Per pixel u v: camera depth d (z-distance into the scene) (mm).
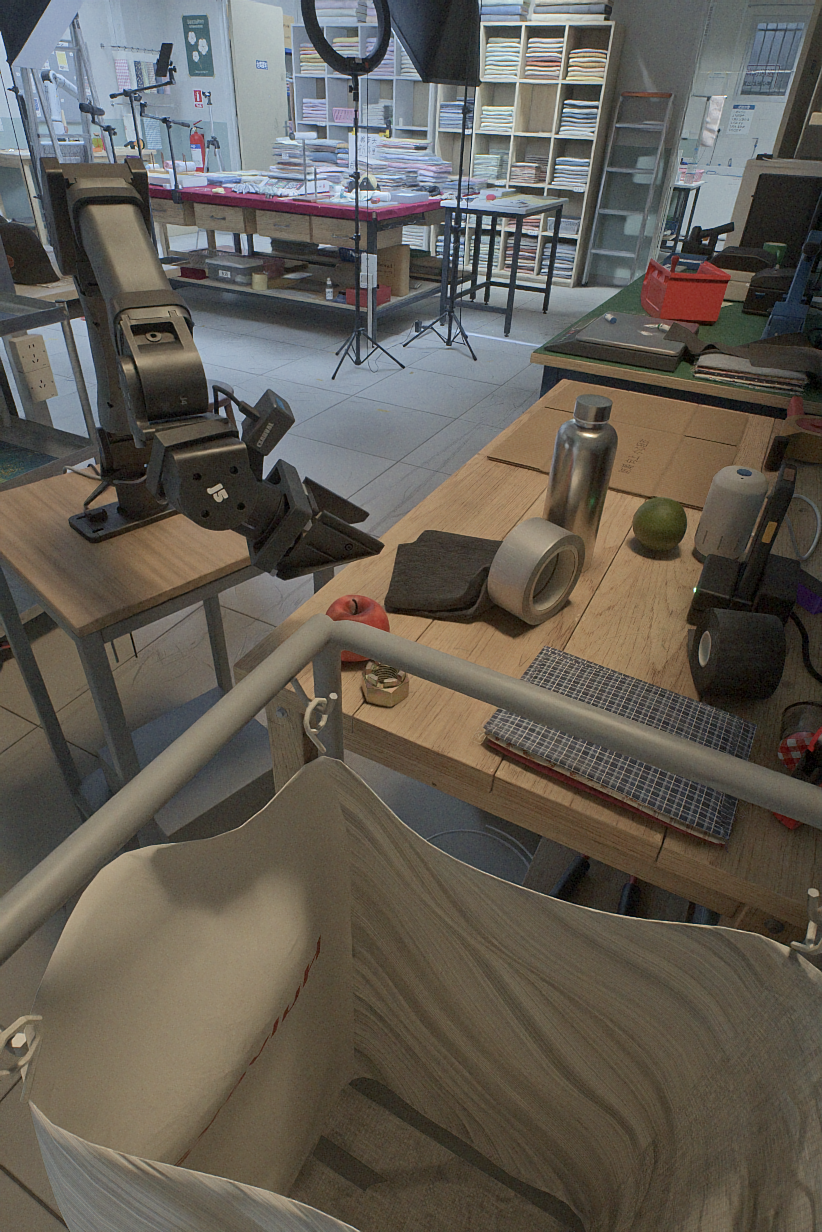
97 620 779
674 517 893
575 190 5666
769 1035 477
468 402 3599
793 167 2901
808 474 1173
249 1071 621
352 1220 835
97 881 470
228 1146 645
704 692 716
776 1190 455
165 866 512
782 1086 467
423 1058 860
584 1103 711
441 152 6089
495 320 5035
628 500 1069
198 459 511
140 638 1933
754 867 549
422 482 2806
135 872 496
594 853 657
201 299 5248
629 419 1335
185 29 6849
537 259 6075
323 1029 787
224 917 553
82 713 1690
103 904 472
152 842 1008
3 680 1775
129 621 812
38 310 1672
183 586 845
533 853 1416
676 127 5426
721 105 7097
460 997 705
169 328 565
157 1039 503
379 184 4591
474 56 3673
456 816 1483
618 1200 762
